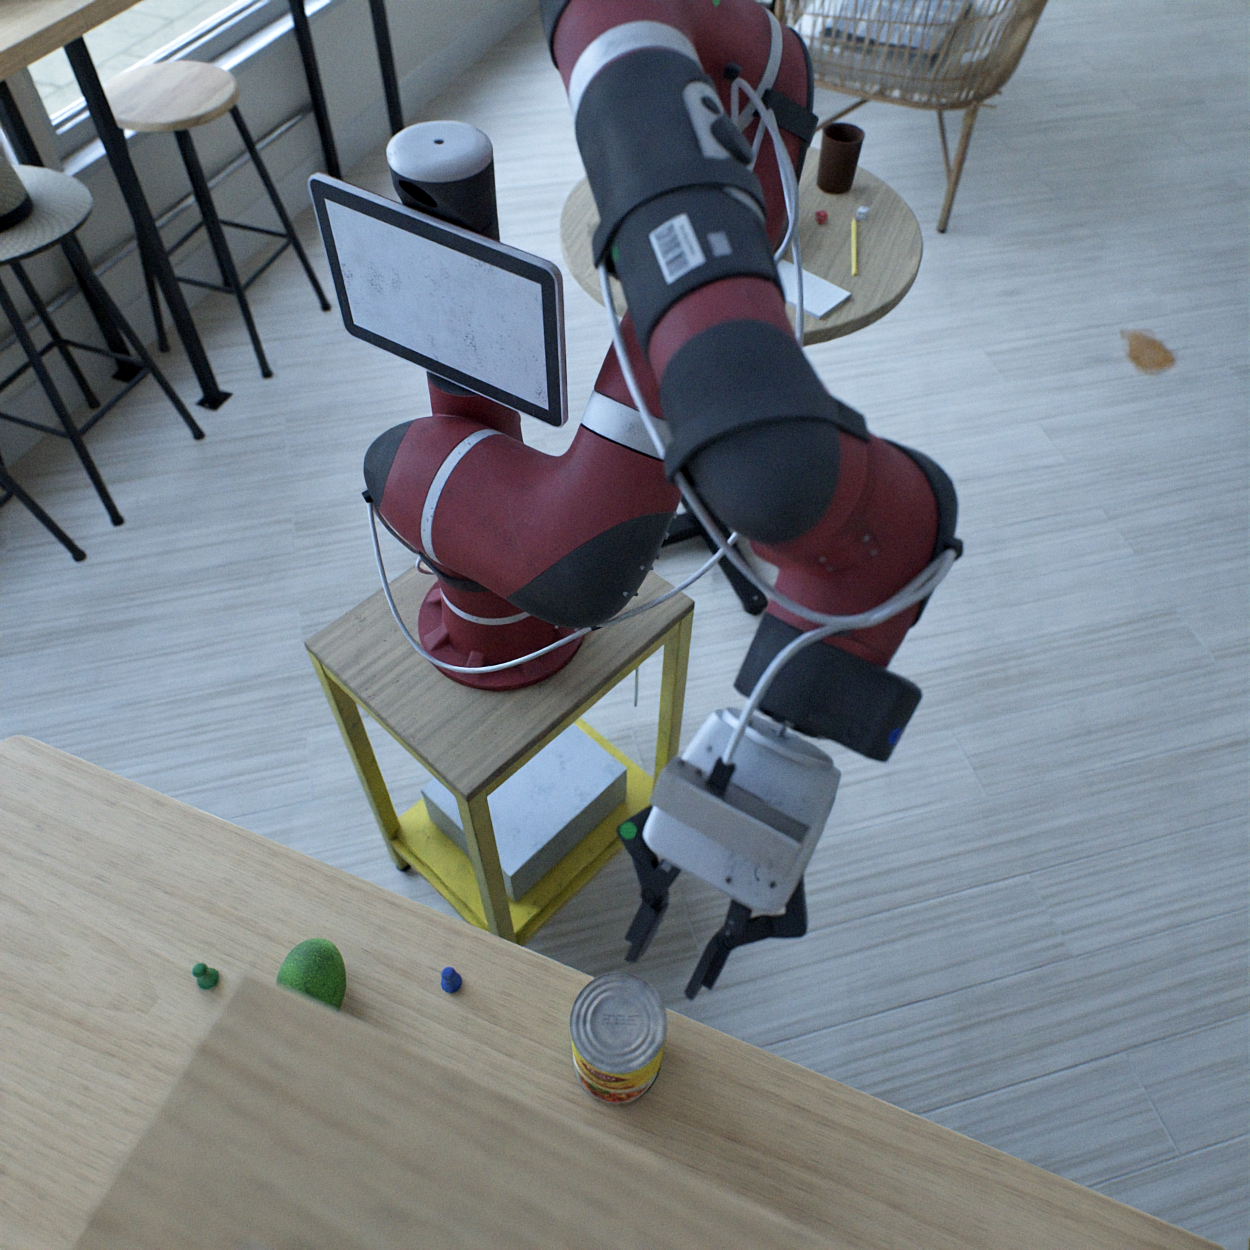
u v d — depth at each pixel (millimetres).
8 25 1719
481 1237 350
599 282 1550
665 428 823
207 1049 385
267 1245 347
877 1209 792
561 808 1549
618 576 863
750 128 759
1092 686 2014
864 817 1826
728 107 740
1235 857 1793
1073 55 3788
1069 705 1985
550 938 1677
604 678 1208
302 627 2063
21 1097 829
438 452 892
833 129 1692
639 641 1242
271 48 2668
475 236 788
